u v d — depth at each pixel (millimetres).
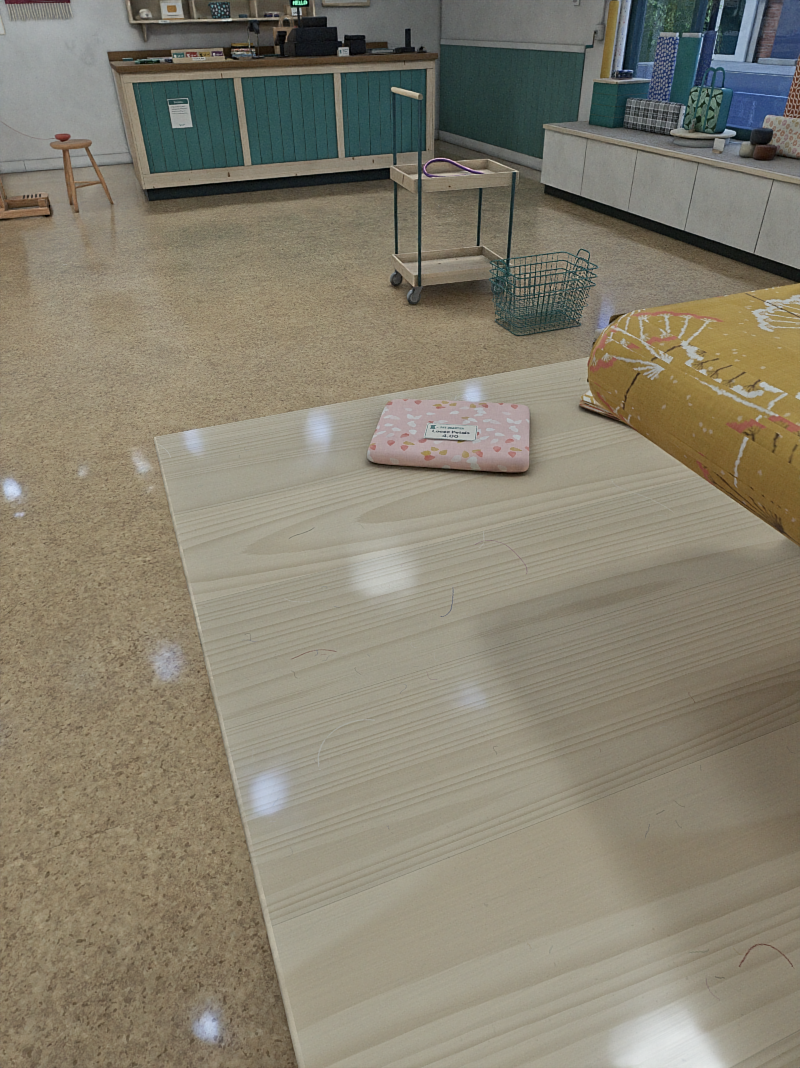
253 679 414
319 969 288
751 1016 271
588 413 678
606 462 604
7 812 1373
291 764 366
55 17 6672
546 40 6224
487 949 292
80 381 3005
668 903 306
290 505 560
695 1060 260
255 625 451
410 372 3016
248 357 3182
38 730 1530
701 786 352
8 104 6907
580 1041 266
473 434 616
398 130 6322
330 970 287
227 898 1231
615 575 484
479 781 356
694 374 309
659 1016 272
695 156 4289
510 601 464
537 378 744
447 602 465
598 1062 260
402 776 359
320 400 2814
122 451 2512
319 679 413
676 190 4504
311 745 376
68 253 4662
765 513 282
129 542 2074
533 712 391
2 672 1669
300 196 5989
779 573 482
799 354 308
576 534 522
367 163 6365
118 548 2051
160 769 1445
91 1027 1077
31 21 6639
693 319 344
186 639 1746
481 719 387
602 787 352
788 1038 265
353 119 6141
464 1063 261
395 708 395
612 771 360
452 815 341
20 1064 1041
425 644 434
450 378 2959
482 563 497
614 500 557
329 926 301
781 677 408
